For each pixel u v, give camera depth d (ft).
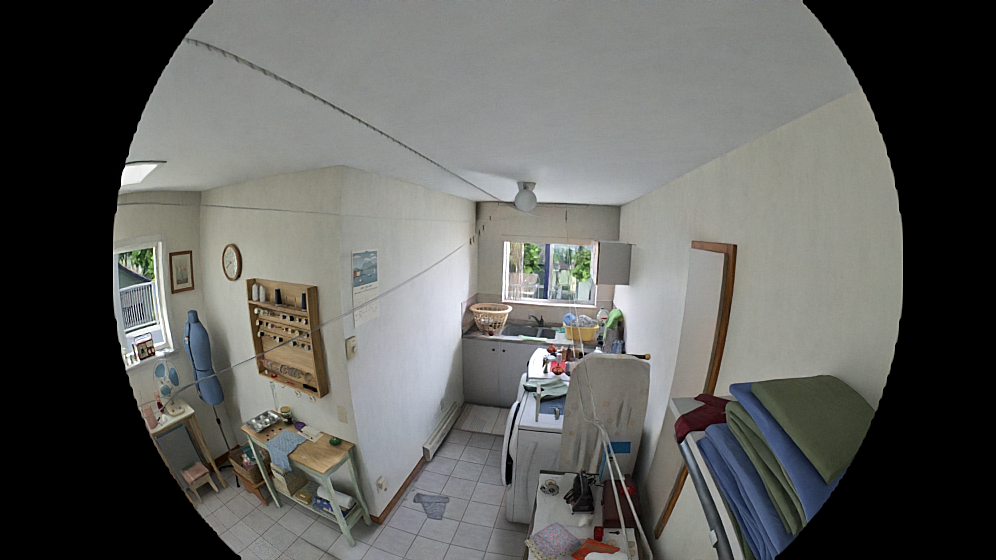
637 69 1.753
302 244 5.416
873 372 0.818
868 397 0.788
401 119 2.961
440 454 9.251
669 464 3.954
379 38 1.457
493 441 10.179
